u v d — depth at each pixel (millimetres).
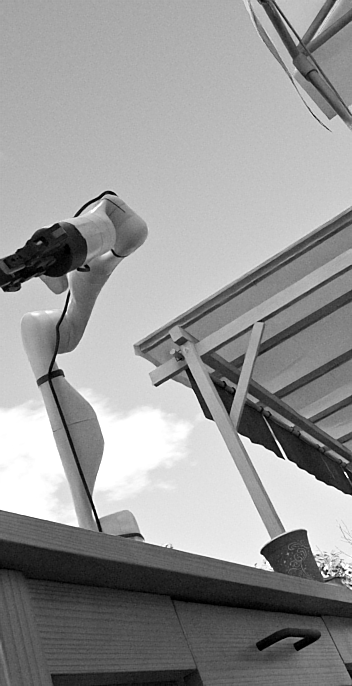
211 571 642
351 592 984
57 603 487
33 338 1367
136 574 554
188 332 2835
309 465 3543
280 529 2268
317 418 3873
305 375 3465
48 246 948
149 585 587
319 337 3171
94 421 1357
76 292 1297
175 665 564
